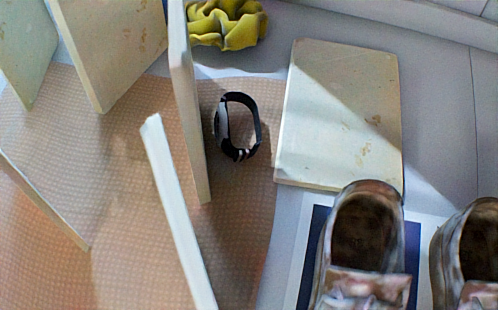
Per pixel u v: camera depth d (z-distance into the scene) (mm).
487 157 463
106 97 477
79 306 377
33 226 419
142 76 524
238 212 430
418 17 551
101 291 385
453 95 512
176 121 488
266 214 428
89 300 380
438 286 368
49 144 473
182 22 273
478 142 474
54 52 553
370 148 457
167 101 503
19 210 428
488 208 352
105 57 443
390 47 554
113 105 501
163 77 523
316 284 362
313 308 352
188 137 323
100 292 385
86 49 408
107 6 406
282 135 461
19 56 459
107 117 492
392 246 359
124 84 499
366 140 462
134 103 502
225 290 388
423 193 440
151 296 384
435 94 512
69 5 357
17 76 458
